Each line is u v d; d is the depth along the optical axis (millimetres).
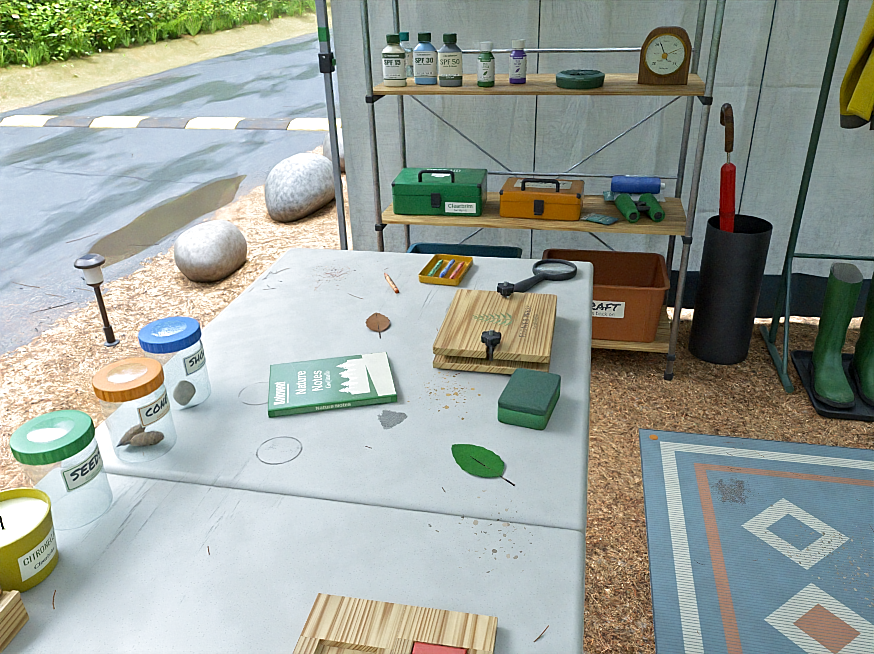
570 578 687
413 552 724
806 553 1661
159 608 670
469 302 1159
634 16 2328
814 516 1768
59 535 762
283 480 832
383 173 2760
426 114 2630
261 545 739
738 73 2341
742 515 1779
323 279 1364
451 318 1109
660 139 2509
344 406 961
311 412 958
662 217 2214
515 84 2159
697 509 1803
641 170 2553
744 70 2341
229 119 6442
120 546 744
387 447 883
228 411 966
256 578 700
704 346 2442
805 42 2263
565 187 2278
